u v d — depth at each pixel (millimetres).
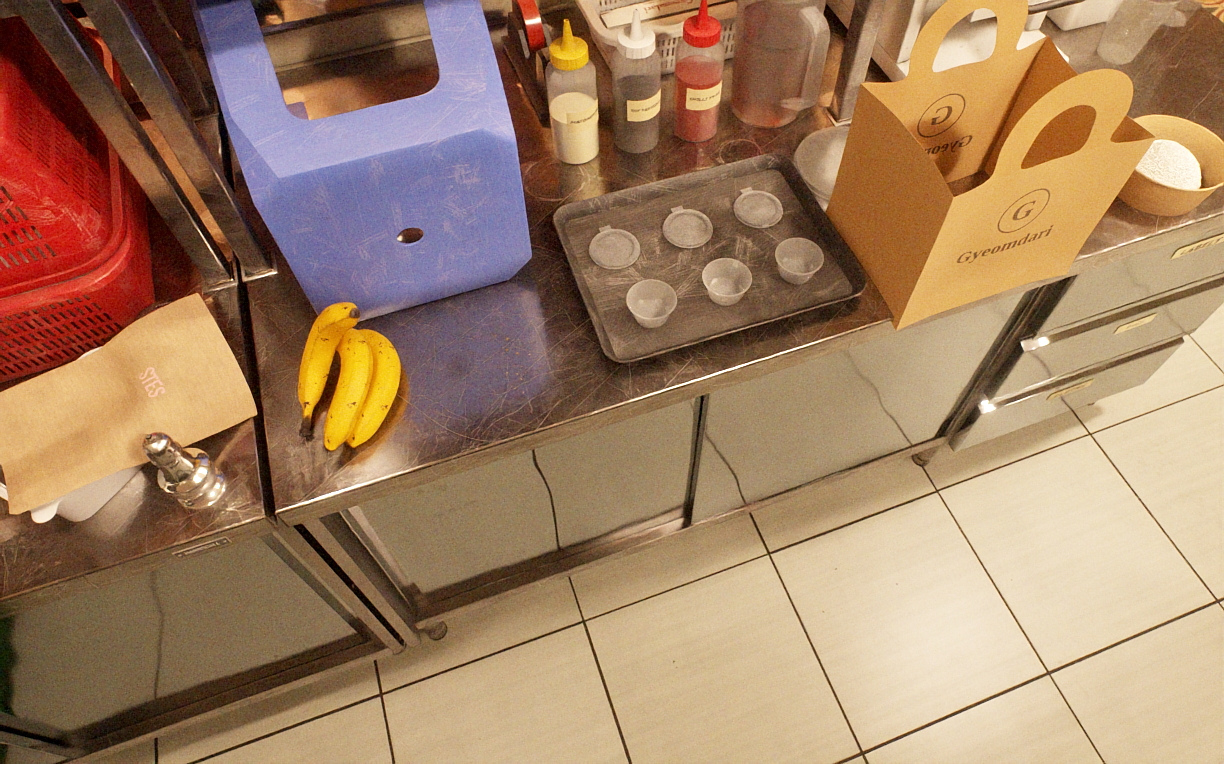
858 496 1757
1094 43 1341
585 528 1433
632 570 1669
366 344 945
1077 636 1590
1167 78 1290
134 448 864
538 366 992
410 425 947
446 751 1481
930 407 1497
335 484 906
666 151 1200
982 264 1003
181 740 1494
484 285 1054
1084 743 1484
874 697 1530
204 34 874
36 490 822
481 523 1271
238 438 939
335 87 1284
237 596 1125
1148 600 1628
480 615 1619
